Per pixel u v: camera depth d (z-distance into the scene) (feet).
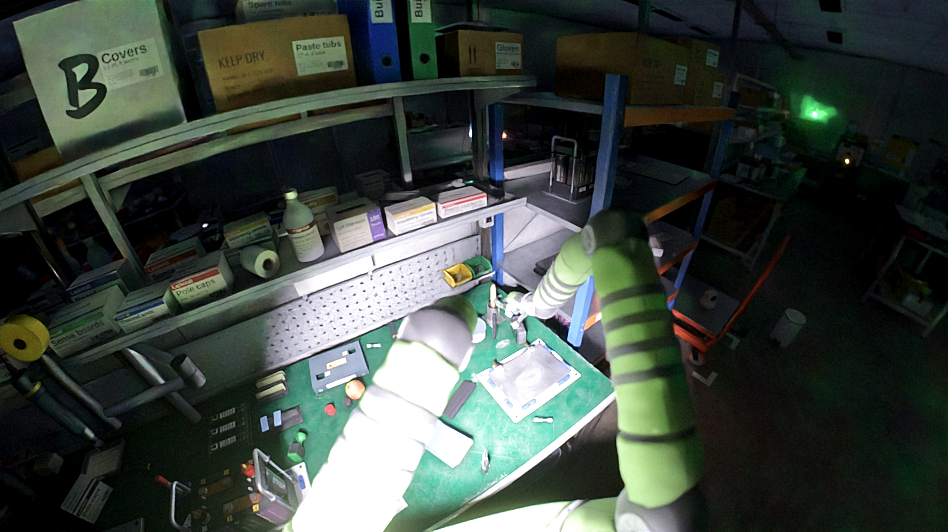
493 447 2.554
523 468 2.379
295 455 2.299
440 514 2.066
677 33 19.507
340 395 3.028
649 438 1.011
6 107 1.057
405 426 1.026
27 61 0.664
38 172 1.467
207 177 11.861
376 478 0.908
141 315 1.584
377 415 1.025
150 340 2.390
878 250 9.499
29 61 0.672
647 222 3.333
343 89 1.671
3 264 6.320
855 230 11.232
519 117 20.575
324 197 2.531
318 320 3.374
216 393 3.074
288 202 2.076
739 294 7.919
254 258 1.994
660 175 4.410
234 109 1.461
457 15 14.929
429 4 1.692
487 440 2.615
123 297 1.738
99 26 0.841
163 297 1.665
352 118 3.063
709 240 9.743
